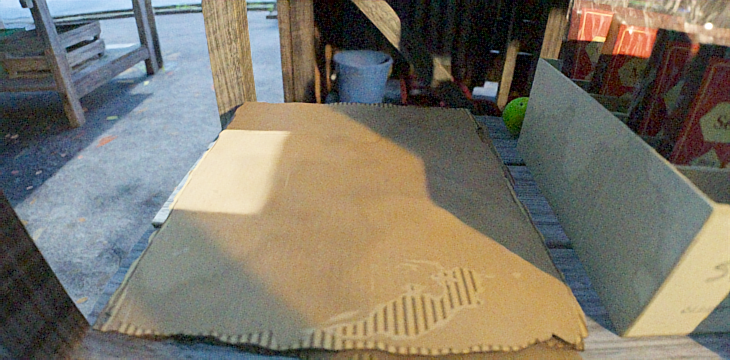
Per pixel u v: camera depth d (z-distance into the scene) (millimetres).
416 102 1758
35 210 1033
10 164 1262
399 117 481
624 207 236
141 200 1095
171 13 4129
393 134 442
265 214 316
